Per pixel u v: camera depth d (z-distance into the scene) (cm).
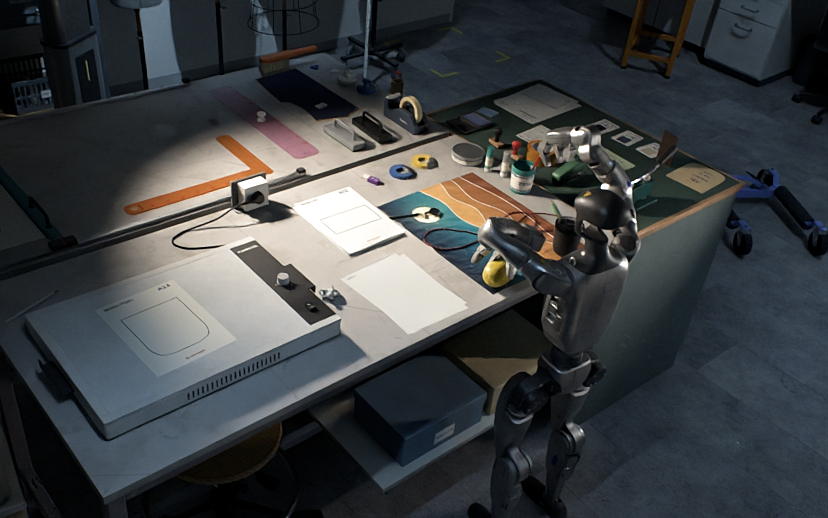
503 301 247.0
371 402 277.9
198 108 321.2
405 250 261.3
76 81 360.1
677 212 296.8
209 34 535.3
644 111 566.5
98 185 274.3
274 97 333.9
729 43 611.6
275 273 236.6
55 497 290.2
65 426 196.0
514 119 342.4
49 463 300.8
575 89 584.9
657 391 355.9
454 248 263.5
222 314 221.2
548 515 300.9
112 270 241.2
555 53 631.4
